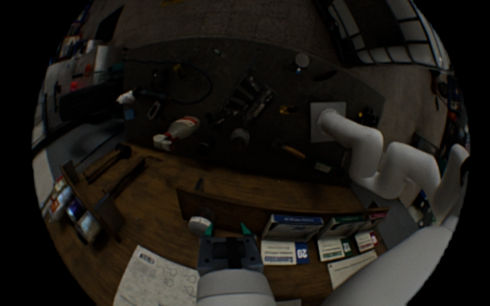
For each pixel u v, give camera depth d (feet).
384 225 1.380
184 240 0.959
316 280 0.737
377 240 1.047
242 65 1.560
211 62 1.546
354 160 1.025
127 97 1.570
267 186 1.945
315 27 3.096
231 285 0.234
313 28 3.129
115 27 2.396
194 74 1.619
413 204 7.205
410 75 2.810
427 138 4.029
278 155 2.092
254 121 1.701
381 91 3.722
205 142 1.773
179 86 1.691
